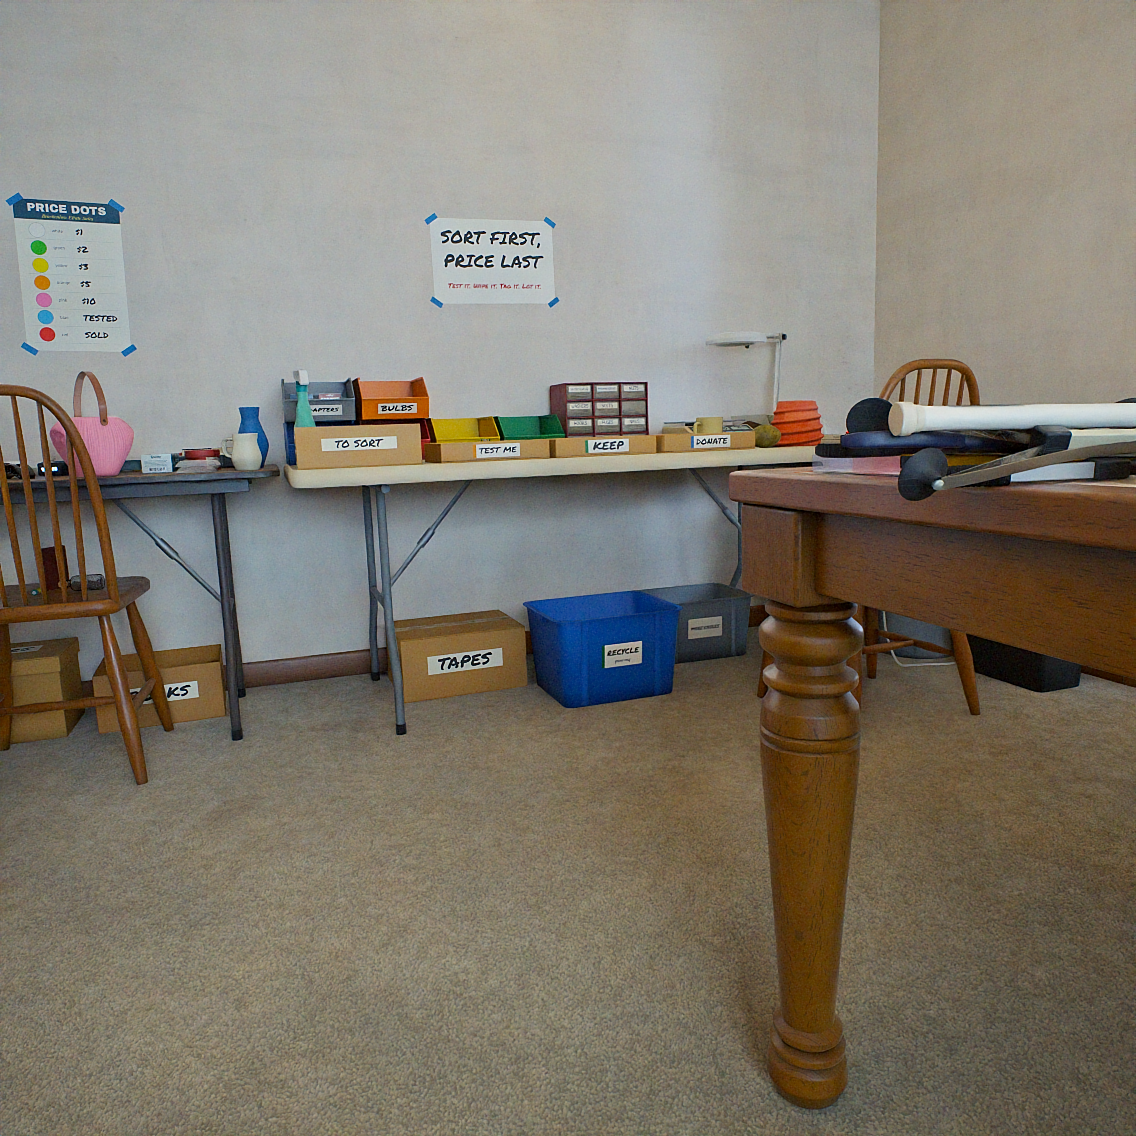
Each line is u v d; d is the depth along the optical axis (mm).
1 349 2549
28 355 2574
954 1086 1061
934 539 732
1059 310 2714
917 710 2436
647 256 3169
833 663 939
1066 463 641
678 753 2174
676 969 1310
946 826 1739
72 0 2494
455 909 1500
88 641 2728
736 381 3355
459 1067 1124
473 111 2900
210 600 2831
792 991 1014
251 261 2738
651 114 3103
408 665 2654
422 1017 1224
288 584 2905
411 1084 1097
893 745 2182
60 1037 1209
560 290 3079
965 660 2360
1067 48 2613
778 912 1010
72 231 2567
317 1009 1249
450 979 1305
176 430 2731
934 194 3163
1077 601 606
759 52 3207
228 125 2667
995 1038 1141
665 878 1576
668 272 3204
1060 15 2626
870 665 2734
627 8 3024
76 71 2520
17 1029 1229
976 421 650
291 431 2811
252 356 2776
